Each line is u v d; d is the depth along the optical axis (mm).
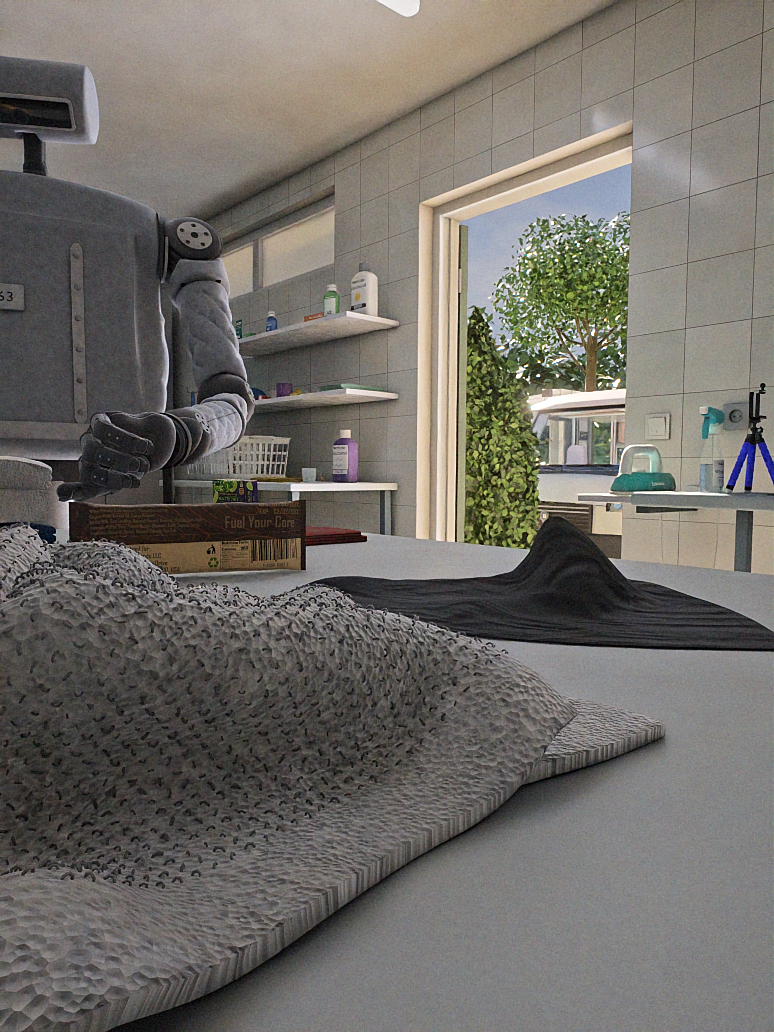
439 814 169
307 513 3817
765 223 2076
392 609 435
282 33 2581
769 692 283
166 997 105
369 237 3368
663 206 2301
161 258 1247
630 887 149
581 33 2499
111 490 748
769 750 223
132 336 1210
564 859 159
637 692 282
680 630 389
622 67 2389
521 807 184
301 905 130
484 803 173
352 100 3042
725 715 256
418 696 201
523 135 2696
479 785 179
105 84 2930
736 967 125
